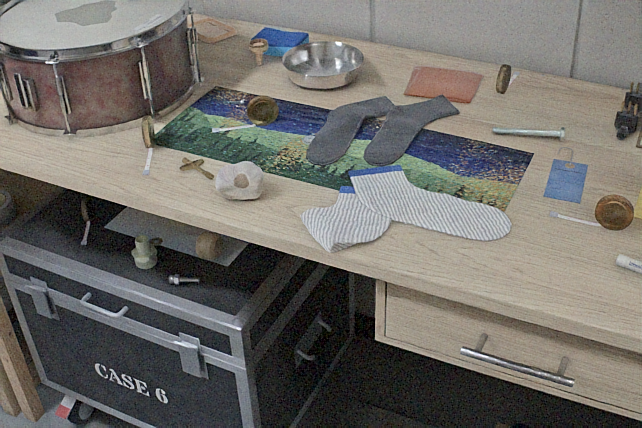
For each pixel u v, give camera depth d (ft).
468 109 4.519
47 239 5.229
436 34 5.075
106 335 5.202
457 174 3.983
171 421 5.438
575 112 4.451
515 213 3.706
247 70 5.037
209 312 4.596
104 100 4.360
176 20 4.452
